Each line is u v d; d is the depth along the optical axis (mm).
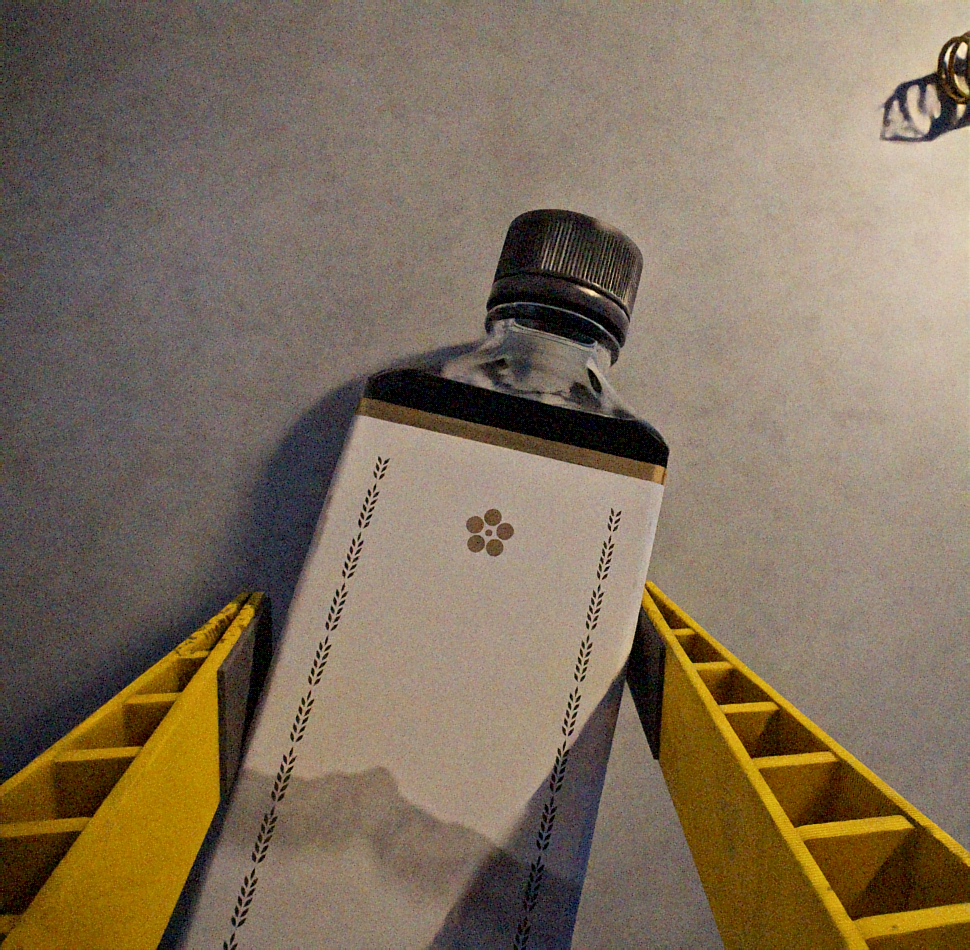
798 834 87
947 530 217
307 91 223
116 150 210
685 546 205
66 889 74
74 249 202
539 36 240
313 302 208
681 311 223
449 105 229
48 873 81
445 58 233
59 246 202
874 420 223
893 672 204
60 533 184
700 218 231
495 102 232
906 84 256
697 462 212
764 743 115
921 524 216
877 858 89
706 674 126
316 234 213
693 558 205
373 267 213
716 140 239
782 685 199
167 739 99
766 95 247
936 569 214
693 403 216
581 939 178
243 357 201
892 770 198
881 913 90
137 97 215
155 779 95
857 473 218
